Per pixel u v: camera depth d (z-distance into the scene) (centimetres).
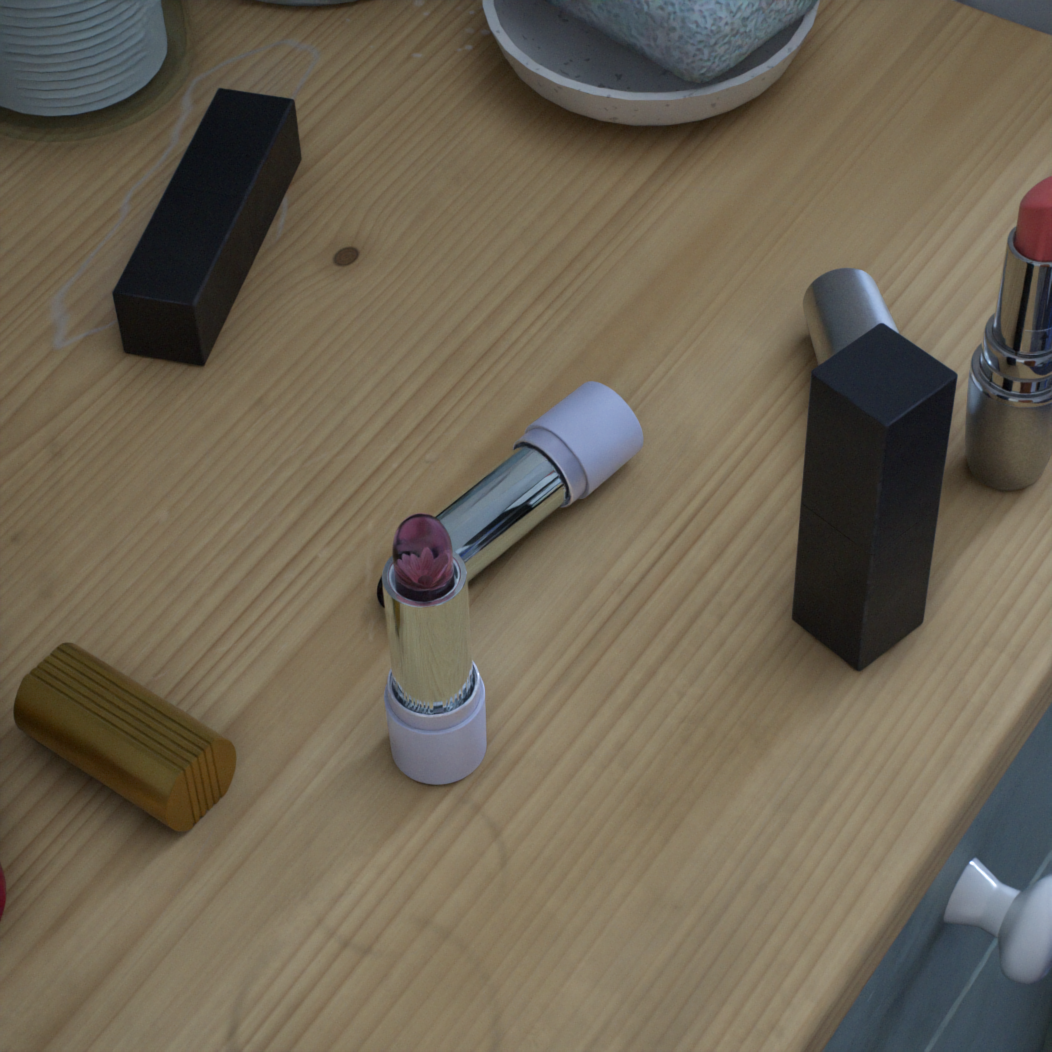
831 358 53.5
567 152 70.4
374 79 72.6
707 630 59.3
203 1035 52.8
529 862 55.3
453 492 62.3
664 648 59.0
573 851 55.4
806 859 55.2
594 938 54.0
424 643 53.2
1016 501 61.7
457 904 54.6
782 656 58.8
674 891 54.7
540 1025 52.7
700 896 54.6
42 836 56.1
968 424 60.9
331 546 61.3
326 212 69.0
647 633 59.3
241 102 68.7
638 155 70.2
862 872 54.9
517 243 68.1
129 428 64.0
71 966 53.9
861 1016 62.0
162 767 54.6
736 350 65.2
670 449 63.1
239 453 63.4
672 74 71.8
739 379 64.6
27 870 55.5
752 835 55.6
